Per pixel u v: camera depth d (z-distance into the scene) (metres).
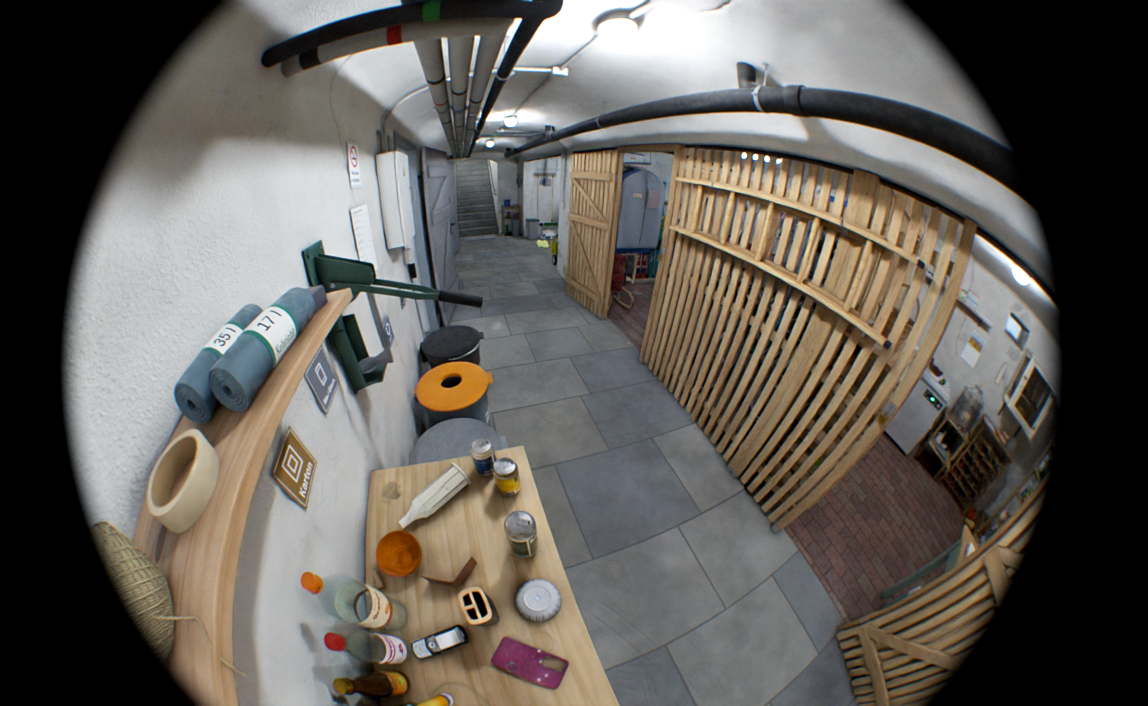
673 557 1.317
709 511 1.533
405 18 0.218
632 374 2.621
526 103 1.750
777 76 0.541
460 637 0.414
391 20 0.209
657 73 0.939
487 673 0.367
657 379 2.579
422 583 0.517
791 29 0.258
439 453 1.122
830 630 0.717
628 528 1.477
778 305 1.259
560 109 1.954
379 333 0.738
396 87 0.785
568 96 1.584
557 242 4.740
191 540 0.065
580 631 0.461
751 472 1.566
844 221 0.765
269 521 0.273
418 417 1.566
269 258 0.368
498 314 3.471
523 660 0.395
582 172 2.812
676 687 0.729
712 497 1.612
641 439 2.017
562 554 1.351
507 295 3.938
